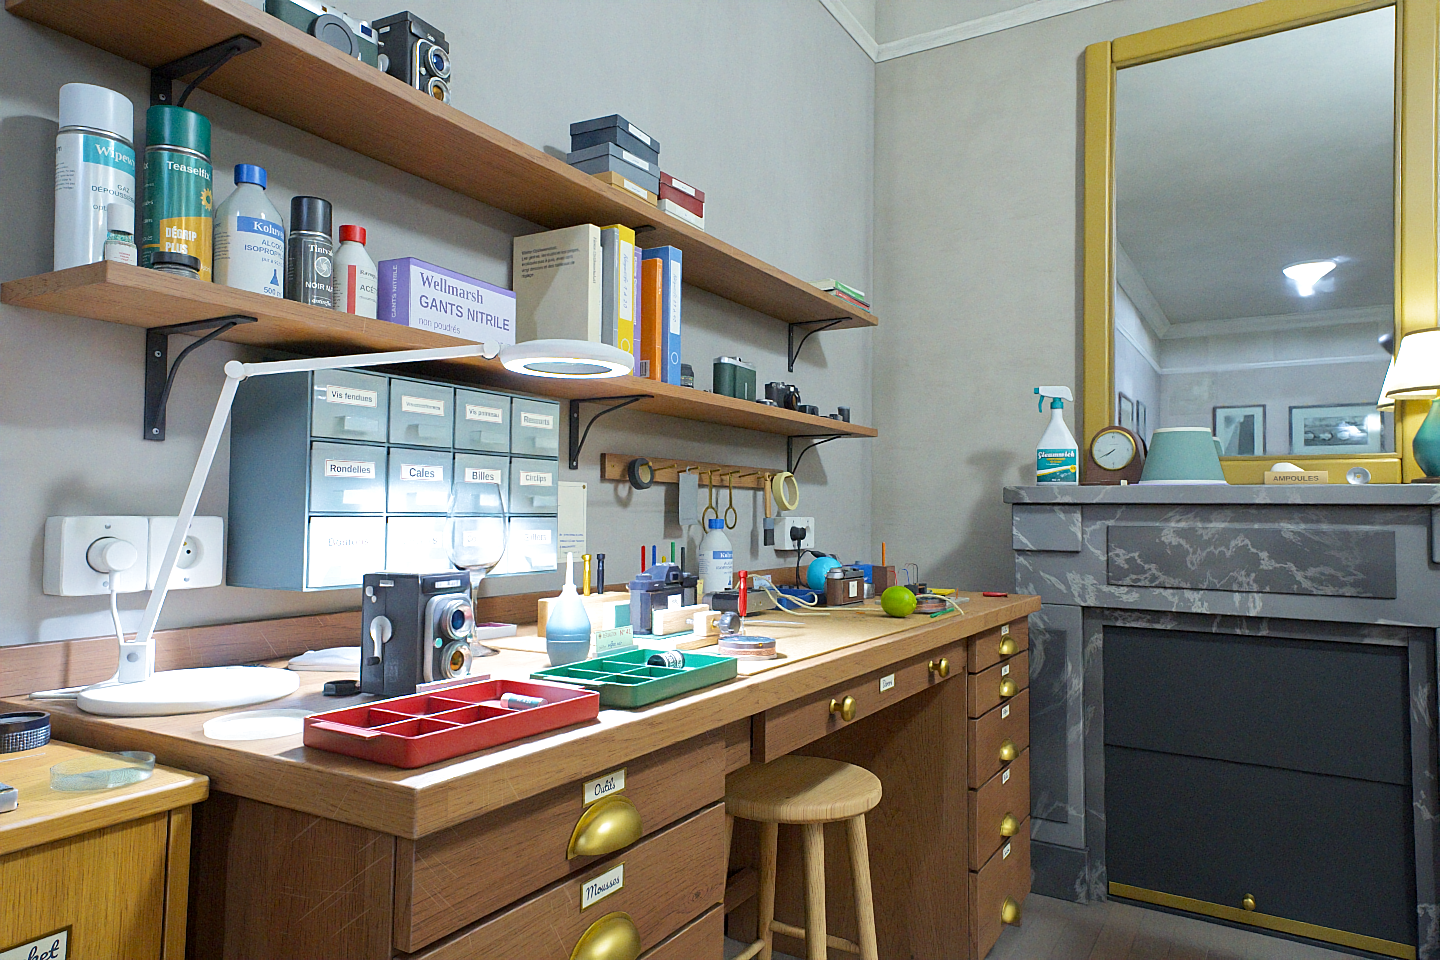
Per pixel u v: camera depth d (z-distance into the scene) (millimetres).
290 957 742
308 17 1126
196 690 910
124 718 869
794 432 2388
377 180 1378
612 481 1844
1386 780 2134
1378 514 2112
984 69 2859
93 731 863
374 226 1372
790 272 2516
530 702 868
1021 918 2252
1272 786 2248
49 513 1017
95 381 1056
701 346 2130
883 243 3004
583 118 1780
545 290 1557
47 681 995
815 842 1481
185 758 790
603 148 1610
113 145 983
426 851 690
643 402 1768
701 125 2139
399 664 950
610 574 1836
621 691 914
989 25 2844
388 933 688
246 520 1161
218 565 1133
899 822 1968
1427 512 2070
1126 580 2361
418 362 1321
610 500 1838
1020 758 2190
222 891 790
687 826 986
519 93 1633
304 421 1110
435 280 1335
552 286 1550
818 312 2363
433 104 1212
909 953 1948
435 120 1232
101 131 976
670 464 1990
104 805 691
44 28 1022
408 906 681
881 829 1987
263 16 1016
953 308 2880
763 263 1968
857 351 2905
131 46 1057
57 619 1023
